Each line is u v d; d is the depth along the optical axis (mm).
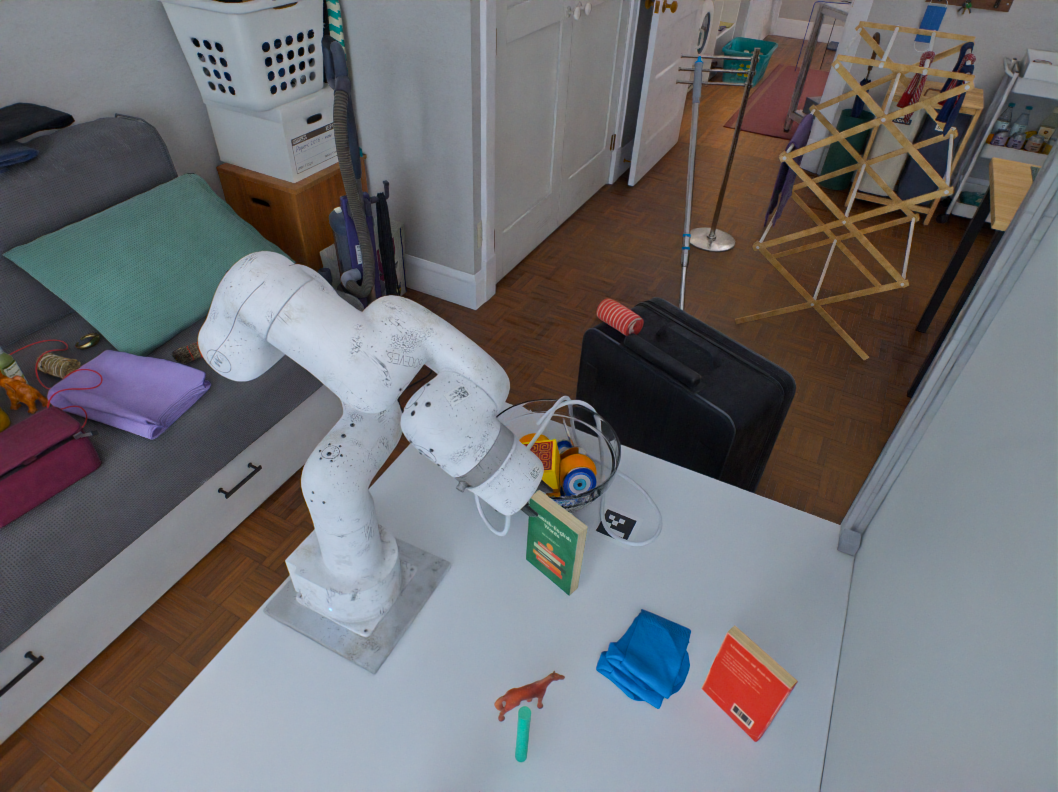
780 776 816
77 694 1590
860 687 794
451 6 2178
